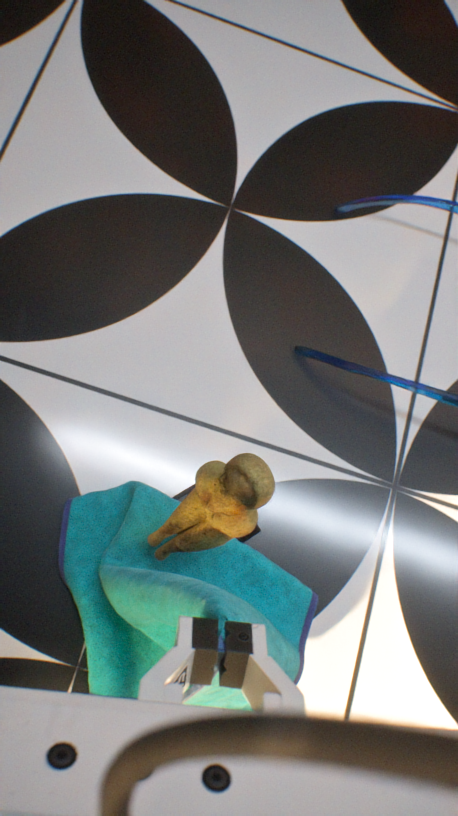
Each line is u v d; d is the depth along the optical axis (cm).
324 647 41.0
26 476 40.7
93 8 50.9
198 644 24.2
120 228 46.3
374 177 51.1
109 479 41.5
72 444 41.7
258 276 47.1
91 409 42.5
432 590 43.1
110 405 42.8
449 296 49.4
